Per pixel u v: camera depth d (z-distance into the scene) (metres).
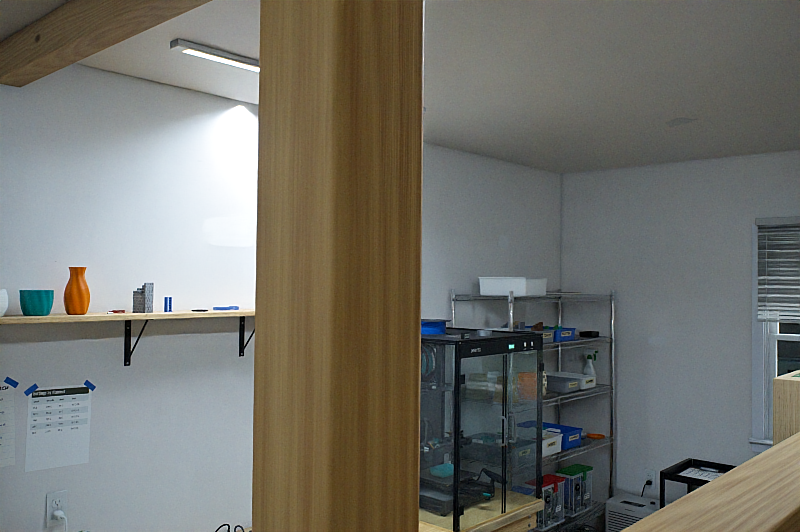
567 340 4.302
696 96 2.906
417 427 0.222
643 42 2.260
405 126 0.219
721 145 3.931
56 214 2.493
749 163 4.179
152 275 2.755
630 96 2.920
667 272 4.490
